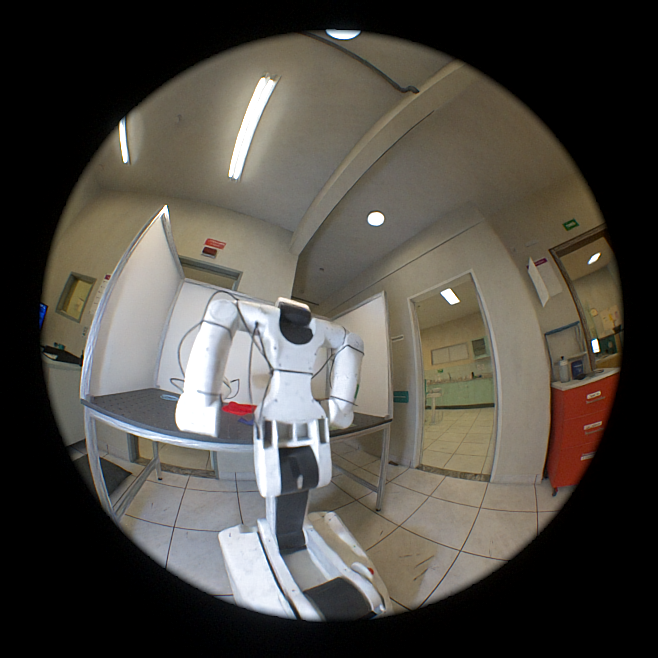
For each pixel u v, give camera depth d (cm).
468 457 107.0
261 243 172.4
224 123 52.5
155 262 55.3
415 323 182.8
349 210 171.1
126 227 65.7
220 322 34.1
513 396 69.3
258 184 129.9
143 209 79.0
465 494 55.1
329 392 161.9
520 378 68.0
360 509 71.0
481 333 378.6
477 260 116.2
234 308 39.4
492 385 281.3
